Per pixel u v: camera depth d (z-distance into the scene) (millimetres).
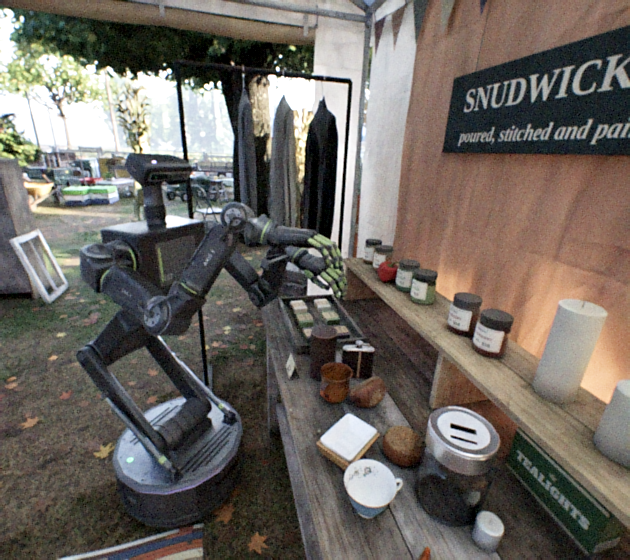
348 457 723
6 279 3079
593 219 789
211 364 2318
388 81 1813
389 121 1816
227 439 1447
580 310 627
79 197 7930
